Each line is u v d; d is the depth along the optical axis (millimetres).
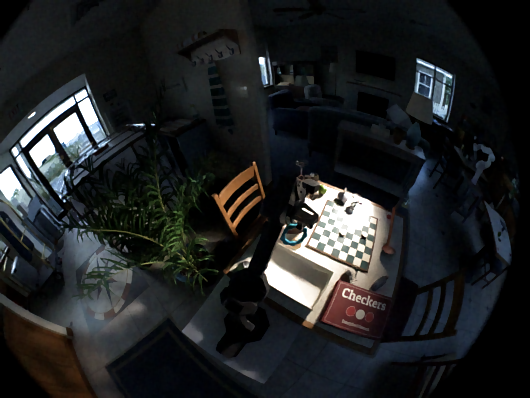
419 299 599
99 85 1502
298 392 454
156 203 686
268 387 544
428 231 1006
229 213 999
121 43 1385
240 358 454
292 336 498
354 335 339
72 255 1669
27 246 837
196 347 866
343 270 560
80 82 1689
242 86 1285
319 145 2180
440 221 982
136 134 1277
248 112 1455
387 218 665
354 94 3079
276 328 544
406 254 983
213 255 1531
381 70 2258
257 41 3381
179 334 957
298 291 548
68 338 581
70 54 847
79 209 830
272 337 514
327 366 572
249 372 393
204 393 522
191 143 1930
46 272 1088
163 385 540
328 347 698
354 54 2531
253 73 1131
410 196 1439
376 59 2158
